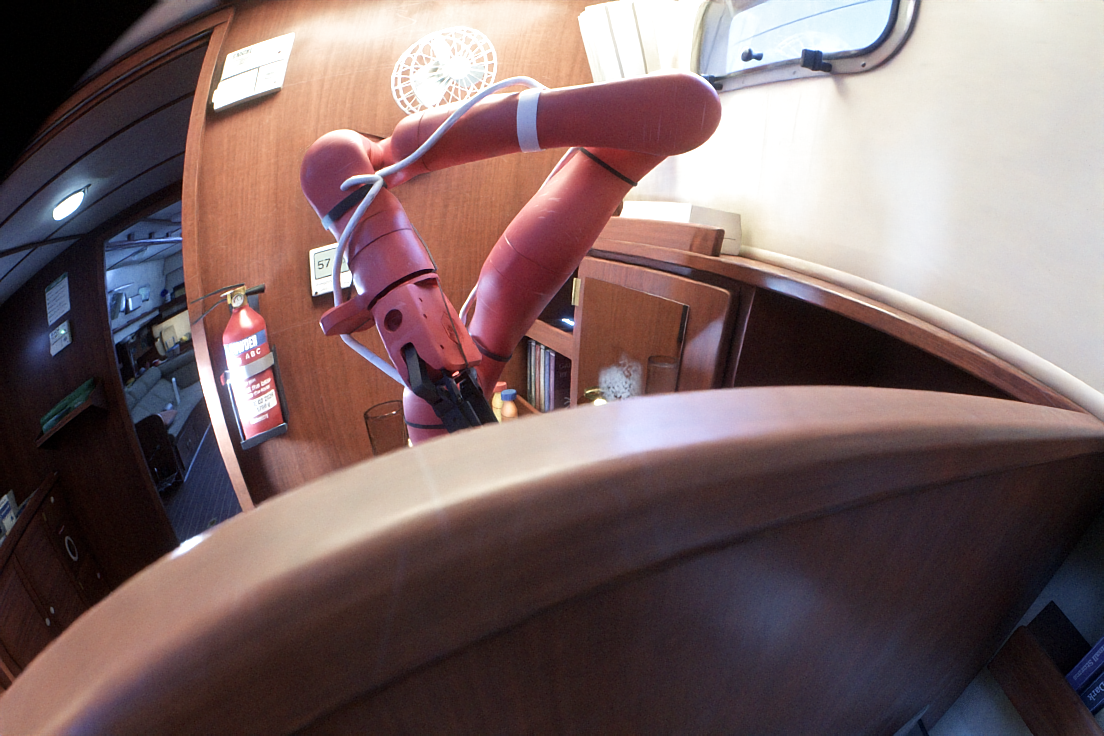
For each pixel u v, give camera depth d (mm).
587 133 211
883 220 309
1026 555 321
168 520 1125
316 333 489
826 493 83
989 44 114
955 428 103
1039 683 469
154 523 1055
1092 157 143
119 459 693
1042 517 268
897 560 144
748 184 408
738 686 127
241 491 542
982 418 117
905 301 346
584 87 169
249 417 445
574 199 289
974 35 113
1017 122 159
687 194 514
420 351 282
